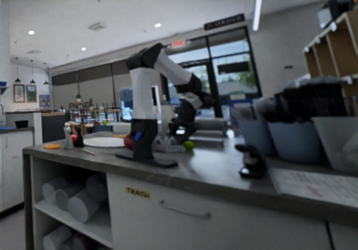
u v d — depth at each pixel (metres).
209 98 0.782
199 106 0.762
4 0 3.092
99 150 0.882
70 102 7.543
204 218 0.463
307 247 0.374
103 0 3.225
